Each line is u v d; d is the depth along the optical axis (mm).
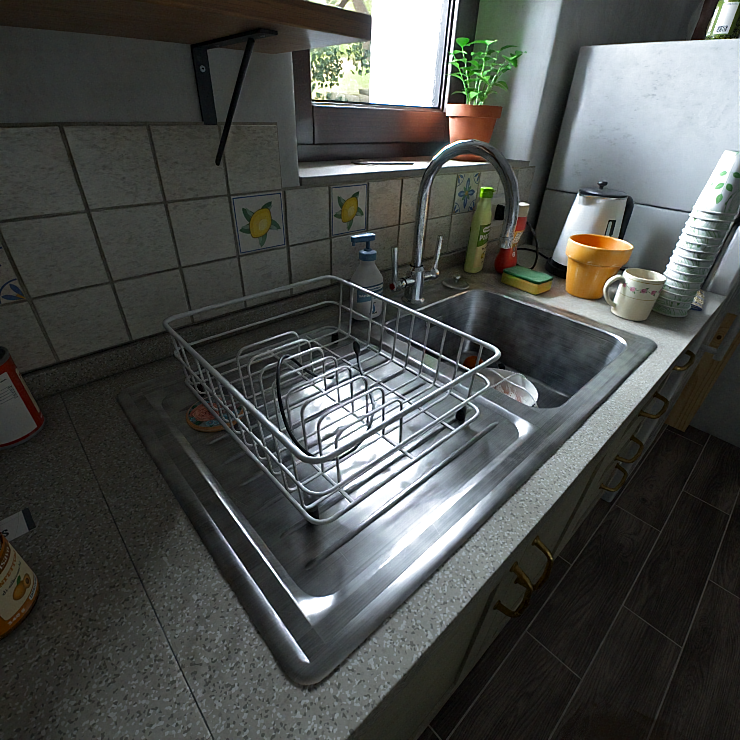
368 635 324
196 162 582
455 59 1030
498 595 687
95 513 413
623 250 867
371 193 830
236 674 298
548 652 1112
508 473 476
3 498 423
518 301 933
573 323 853
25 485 439
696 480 1675
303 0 392
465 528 409
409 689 552
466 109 1023
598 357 836
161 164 553
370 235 734
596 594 1255
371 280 771
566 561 1350
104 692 284
